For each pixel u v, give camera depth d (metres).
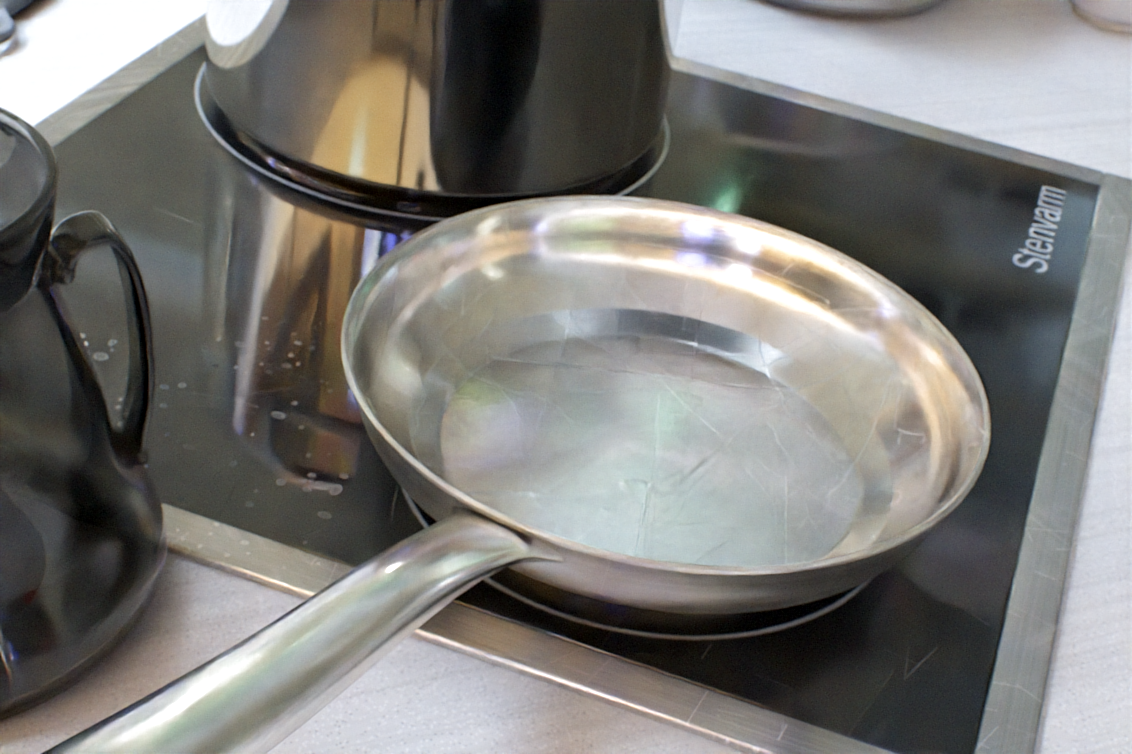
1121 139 0.837
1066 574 0.551
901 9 0.912
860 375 0.600
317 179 0.689
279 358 0.586
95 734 0.338
